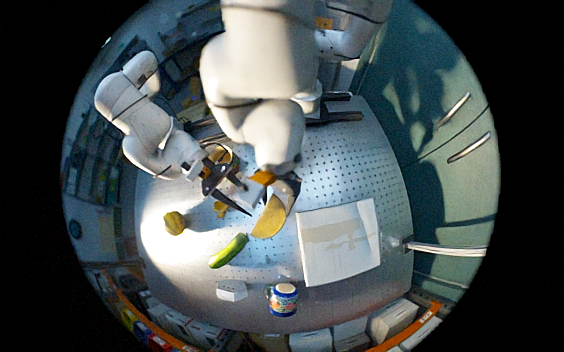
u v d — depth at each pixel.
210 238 0.359
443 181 0.253
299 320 0.247
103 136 0.897
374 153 0.392
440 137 0.240
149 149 0.164
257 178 0.197
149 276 0.302
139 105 0.111
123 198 1.370
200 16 0.846
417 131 0.367
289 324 0.244
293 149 0.178
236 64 0.077
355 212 0.264
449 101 0.132
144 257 0.336
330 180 0.381
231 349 0.202
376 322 0.214
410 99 0.342
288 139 0.161
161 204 0.410
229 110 0.134
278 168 0.196
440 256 0.192
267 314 0.264
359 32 0.093
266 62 0.075
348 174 0.381
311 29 0.056
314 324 0.233
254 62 0.075
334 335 0.264
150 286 0.281
